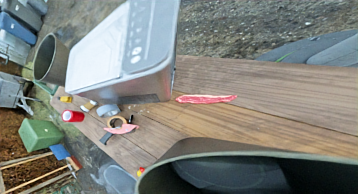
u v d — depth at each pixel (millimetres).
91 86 268
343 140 206
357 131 199
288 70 247
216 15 863
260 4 731
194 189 235
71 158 1755
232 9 811
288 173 185
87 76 370
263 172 203
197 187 242
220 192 217
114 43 295
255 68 276
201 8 925
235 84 295
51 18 2814
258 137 265
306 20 625
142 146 435
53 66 374
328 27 584
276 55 652
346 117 206
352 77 205
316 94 225
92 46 316
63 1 2476
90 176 1564
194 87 348
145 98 353
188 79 359
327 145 214
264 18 717
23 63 3933
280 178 190
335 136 210
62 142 2072
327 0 591
